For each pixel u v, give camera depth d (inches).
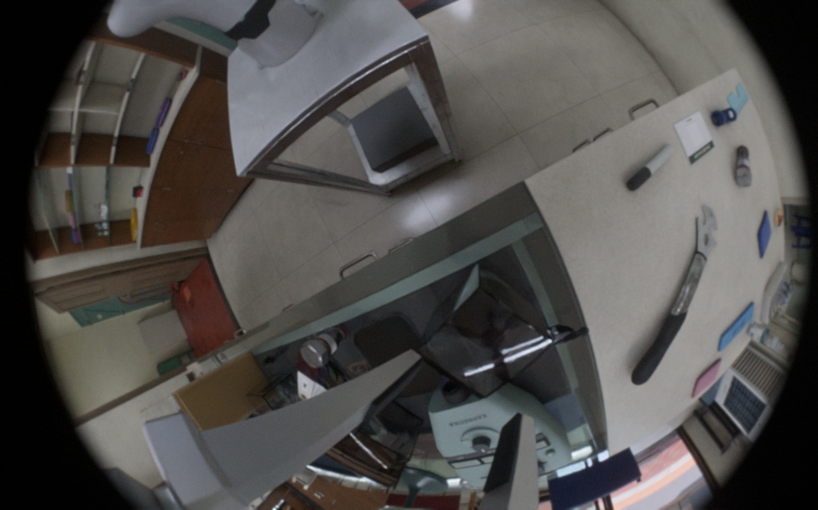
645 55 24.61
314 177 22.31
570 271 7.70
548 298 16.06
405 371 2.71
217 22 5.66
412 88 36.53
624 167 6.54
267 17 7.63
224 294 69.20
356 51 10.56
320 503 36.15
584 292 7.61
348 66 10.81
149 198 27.58
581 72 32.07
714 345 4.89
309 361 8.36
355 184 31.25
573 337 6.77
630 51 26.10
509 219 8.50
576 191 7.30
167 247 50.92
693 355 5.60
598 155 6.83
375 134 35.33
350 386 2.07
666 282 6.33
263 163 14.99
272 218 55.93
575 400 24.58
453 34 37.87
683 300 5.47
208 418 7.46
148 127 21.05
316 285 54.21
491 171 40.68
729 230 4.43
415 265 9.70
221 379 10.19
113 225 25.48
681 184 5.60
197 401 7.57
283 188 53.70
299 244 54.12
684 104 4.65
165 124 20.13
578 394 15.00
